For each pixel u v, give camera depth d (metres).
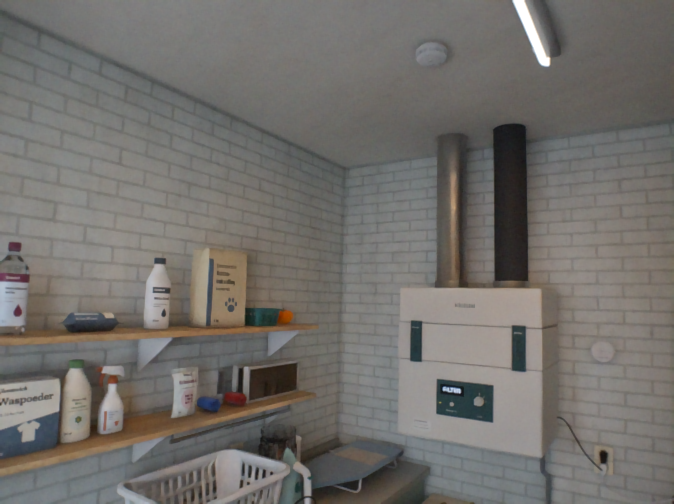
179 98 1.981
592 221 2.247
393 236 2.838
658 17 1.354
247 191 2.313
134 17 1.450
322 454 2.726
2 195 1.404
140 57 1.703
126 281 1.752
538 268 2.364
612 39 1.486
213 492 1.874
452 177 2.380
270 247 2.444
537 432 1.888
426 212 2.734
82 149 1.622
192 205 2.025
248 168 2.324
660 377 2.029
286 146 2.579
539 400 1.897
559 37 1.492
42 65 1.510
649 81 1.752
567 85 1.822
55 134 1.544
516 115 2.139
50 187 1.527
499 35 1.498
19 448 1.274
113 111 1.724
